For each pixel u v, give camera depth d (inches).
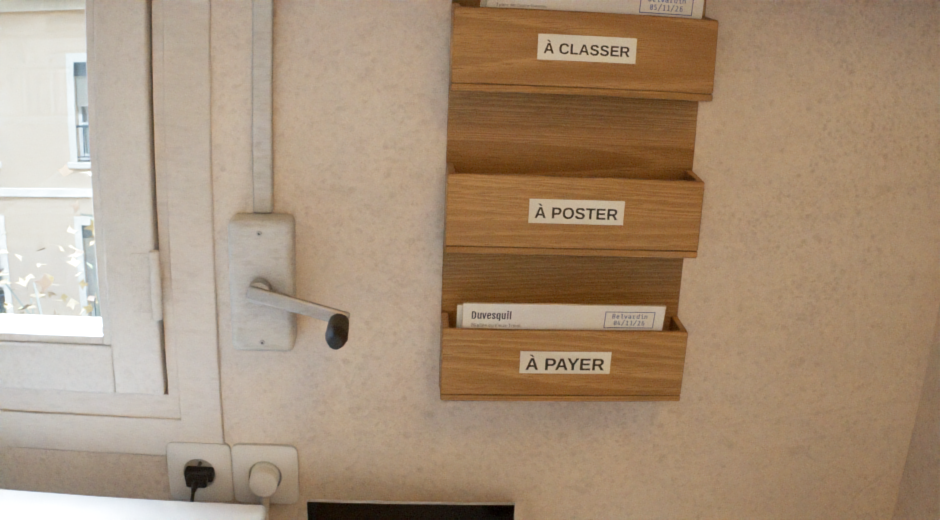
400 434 47.39
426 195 43.93
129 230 43.18
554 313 43.48
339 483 48.05
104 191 42.58
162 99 41.99
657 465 48.68
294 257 43.66
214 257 44.20
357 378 46.40
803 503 49.97
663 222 42.43
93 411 46.27
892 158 44.51
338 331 40.46
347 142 43.03
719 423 48.17
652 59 40.29
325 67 42.00
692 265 45.58
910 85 43.48
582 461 48.37
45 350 44.69
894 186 44.94
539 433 47.76
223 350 45.64
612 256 44.90
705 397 47.68
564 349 43.96
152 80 42.13
